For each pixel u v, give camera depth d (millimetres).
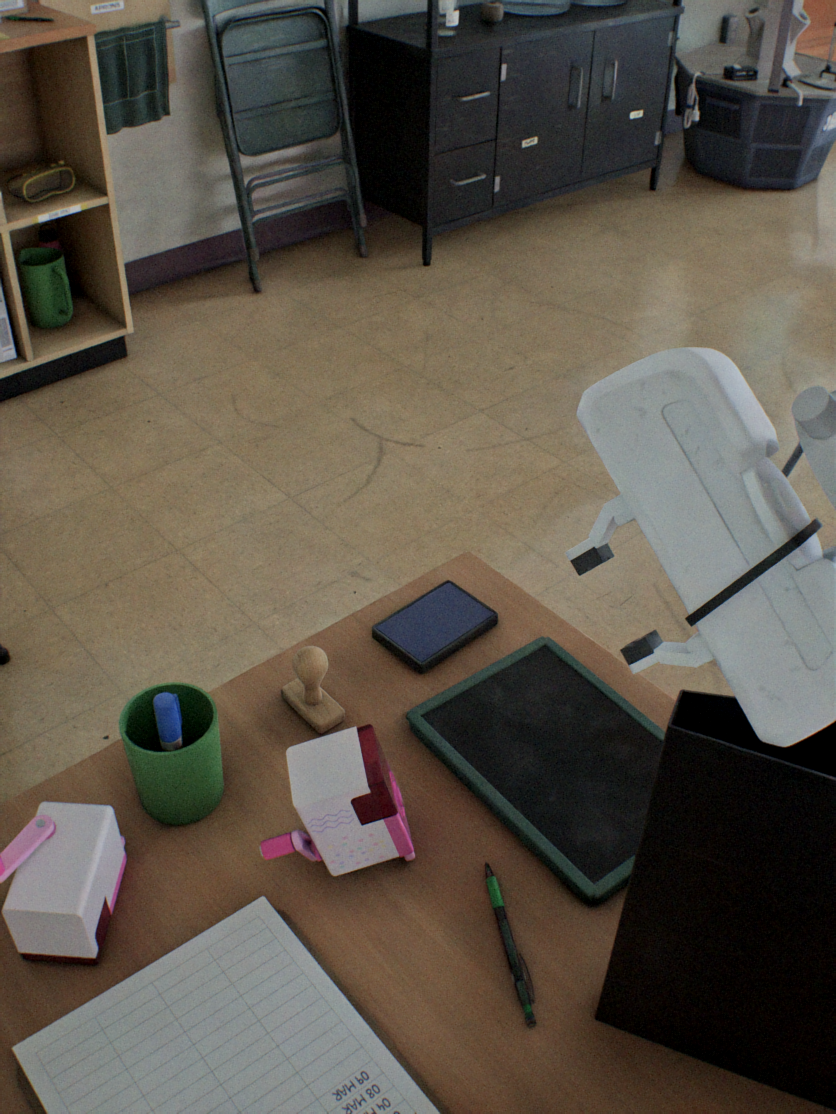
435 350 3141
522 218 3943
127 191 3226
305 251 3672
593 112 3761
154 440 2747
